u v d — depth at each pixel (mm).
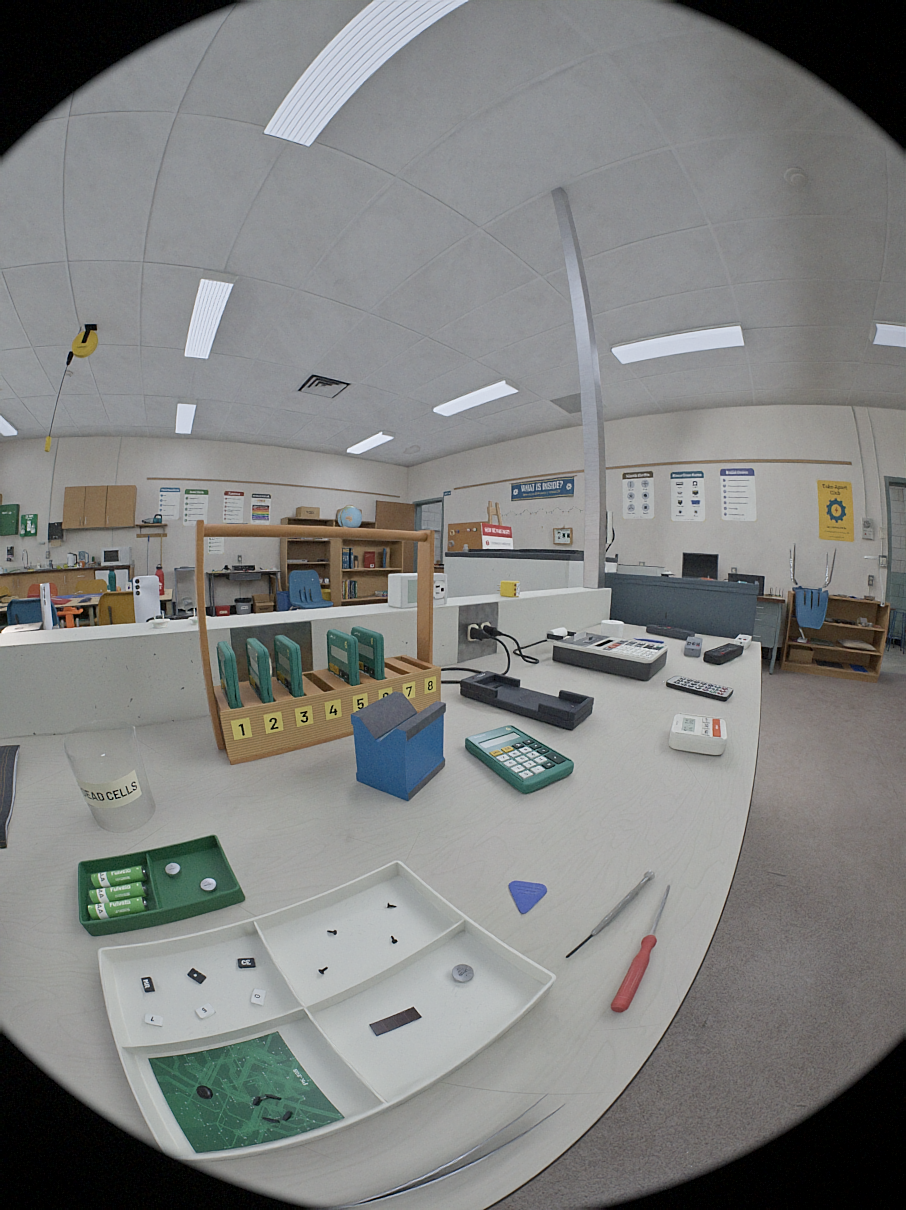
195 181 616
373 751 297
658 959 109
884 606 1841
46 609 480
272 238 1266
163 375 2518
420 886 179
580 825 248
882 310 655
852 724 1349
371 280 1862
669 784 287
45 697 233
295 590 3972
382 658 437
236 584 5444
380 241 1473
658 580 1151
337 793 288
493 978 116
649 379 3027
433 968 122
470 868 207
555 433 5006
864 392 1623
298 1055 54
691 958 102
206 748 322
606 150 666
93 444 3363
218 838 198
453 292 2045
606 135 571
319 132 560
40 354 1206
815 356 1605
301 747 359
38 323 880
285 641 374
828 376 1753
